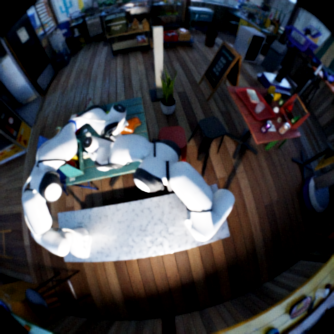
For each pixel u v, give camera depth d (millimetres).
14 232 1436
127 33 2232
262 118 1204
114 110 666
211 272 1434
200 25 3414
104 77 2425
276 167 1869
